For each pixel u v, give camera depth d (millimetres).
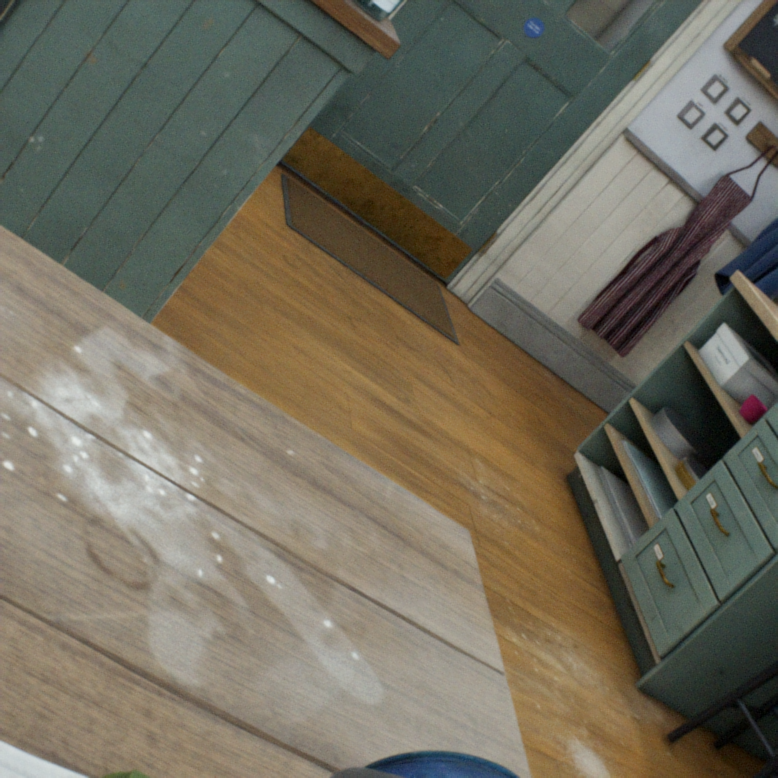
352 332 3690
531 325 4868
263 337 3194
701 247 4730
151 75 2069
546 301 4842
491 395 4178
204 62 2069
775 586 3033
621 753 2798
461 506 3266
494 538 3258
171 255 2243
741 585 3043
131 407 787
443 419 3673
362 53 2081
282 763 618
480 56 4376
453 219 4679
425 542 945
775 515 3066
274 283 3544
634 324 4842
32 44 2013
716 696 3214
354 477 944
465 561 969
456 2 4257
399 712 735
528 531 3468
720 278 4634
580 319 4839
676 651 3111
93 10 1997
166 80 2077
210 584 700
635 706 3060
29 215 2170
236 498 795
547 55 4384
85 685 559
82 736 531
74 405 739
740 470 3270
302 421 2976
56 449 690
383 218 4641
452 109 4453
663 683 3159
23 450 666
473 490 3412
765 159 4676
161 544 695
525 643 2900
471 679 829
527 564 3280
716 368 3715
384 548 889
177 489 753
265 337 3203
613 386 5051
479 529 3233
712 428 4039
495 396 4201
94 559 639
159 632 632
